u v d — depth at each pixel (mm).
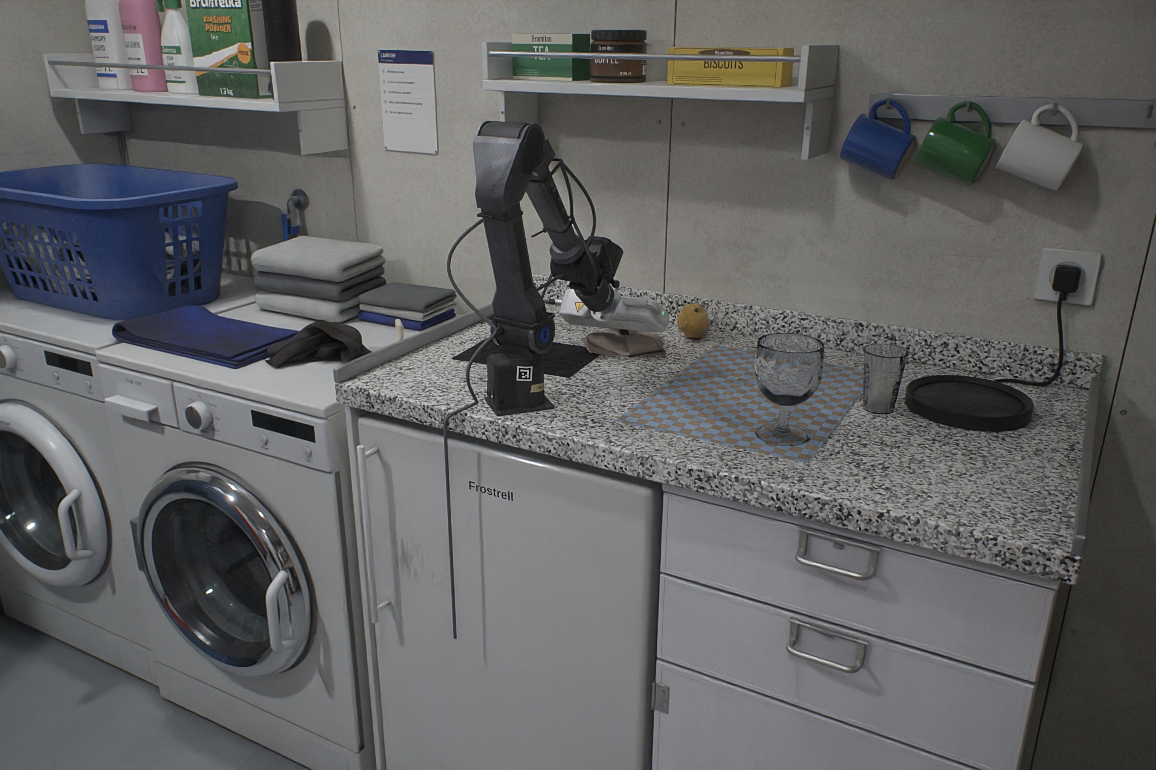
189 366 1780
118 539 2083
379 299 2024
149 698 2190
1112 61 1407
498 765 1688
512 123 1293
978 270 1587
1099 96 1428
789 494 1205
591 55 1615
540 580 1496
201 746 2044
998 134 1509
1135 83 1401
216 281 2205
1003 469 1262
